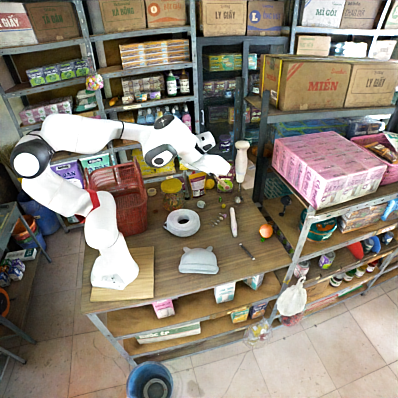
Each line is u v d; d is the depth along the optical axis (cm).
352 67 113.5
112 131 75.7
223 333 147.3
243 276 106.0
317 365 153.4
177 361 161.6
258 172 133.0
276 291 133.7
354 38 249.5
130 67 186.0
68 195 73.4
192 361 161.5
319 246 117.2
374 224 126.5
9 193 235.1
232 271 108.1
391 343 159.8
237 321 149.9
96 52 194.6
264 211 165.5
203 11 175.2
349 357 155.2
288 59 111.1
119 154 267.1
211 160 84.1
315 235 116.8
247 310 142.4
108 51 200.4
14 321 158.8
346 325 173.9
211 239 123.4
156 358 154.7
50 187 69.4
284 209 130.9
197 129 234.8
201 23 184.5
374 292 193.6
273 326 170.1
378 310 180.5
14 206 180.6
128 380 132.8
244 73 214.2
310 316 183.1
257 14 185.6
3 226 160.6
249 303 129.6
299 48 212.0
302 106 119.9
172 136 74.5
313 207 99.7
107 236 77.3
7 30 145.4
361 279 168.8
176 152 79.1
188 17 200.6
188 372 155.4
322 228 116.1
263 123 117.7
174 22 172.9
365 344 161.0
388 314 176.9
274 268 109.6
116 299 97.0
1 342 168.2
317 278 137.1
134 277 104.3
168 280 105.5
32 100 204.7
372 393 138.0
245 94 227.5
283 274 142.2
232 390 145.2
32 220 234.4
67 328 179.0
